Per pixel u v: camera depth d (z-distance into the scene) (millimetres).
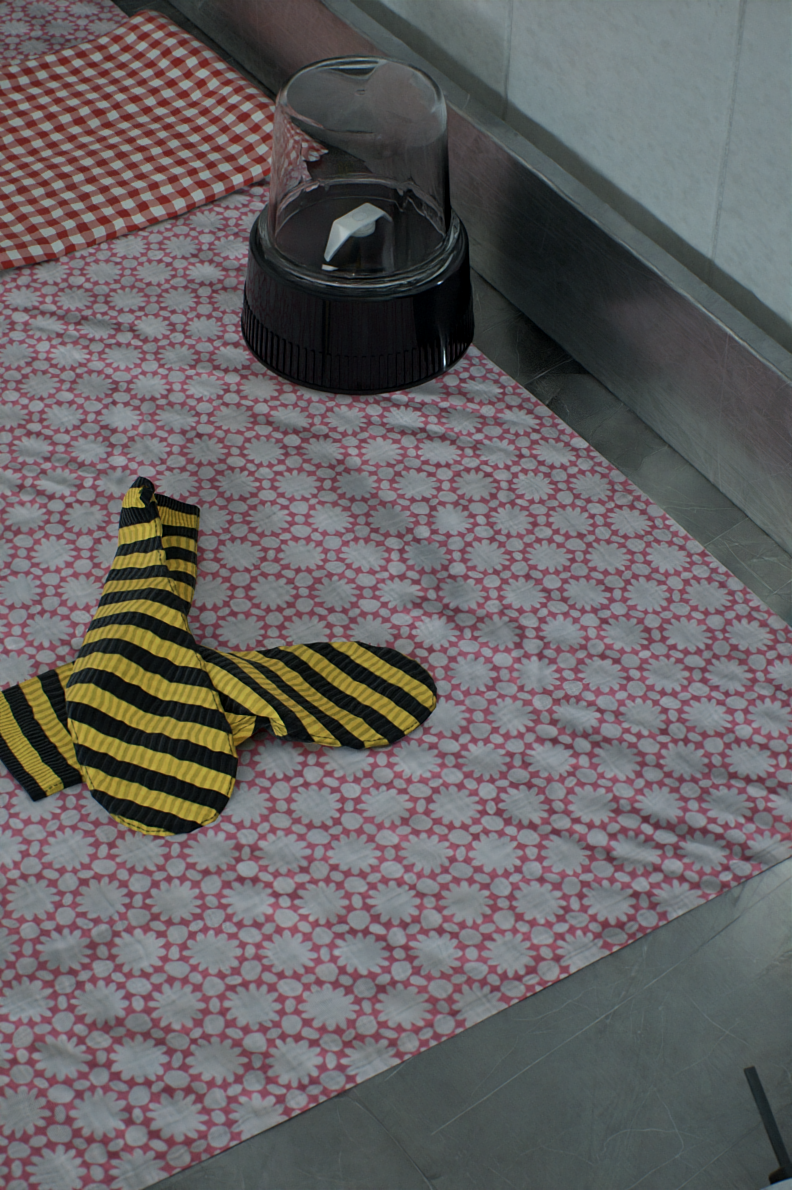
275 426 1225
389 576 1137
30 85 1482
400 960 957
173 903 977
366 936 966
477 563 1146
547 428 1230
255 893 982
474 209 1317
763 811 1024
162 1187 870
